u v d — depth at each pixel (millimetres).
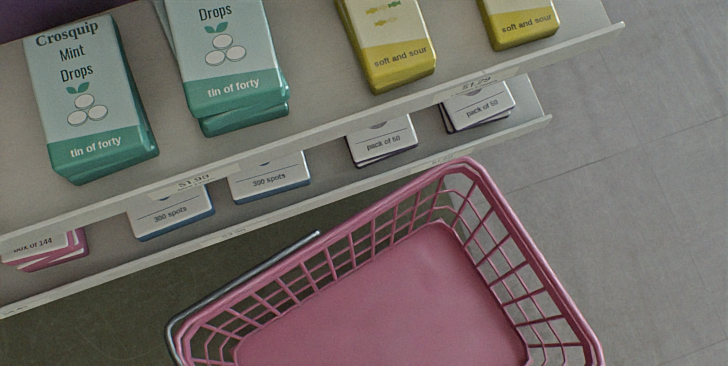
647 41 1325
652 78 1311
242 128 553
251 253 1239
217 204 747
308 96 561
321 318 1215
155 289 1225
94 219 544
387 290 1226
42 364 1199
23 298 725
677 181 1274
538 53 551
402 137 738
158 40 568
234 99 498
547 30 557
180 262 1235
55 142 510
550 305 1229
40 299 713
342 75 565
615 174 1275
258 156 541
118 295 1223
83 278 712
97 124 513
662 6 1339
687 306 1231
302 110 559
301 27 572
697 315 1228
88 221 544
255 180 727
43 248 675
